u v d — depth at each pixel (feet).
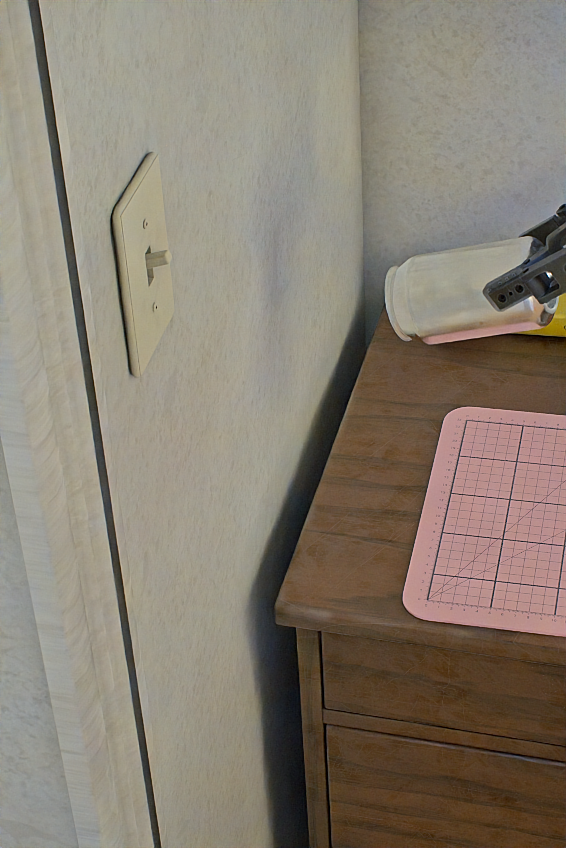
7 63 2.612
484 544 4.725
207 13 3.745
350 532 4.804
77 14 3.010
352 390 5.842
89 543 3.221
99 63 3.143
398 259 5.727
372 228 5.678
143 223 3.422
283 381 4.846
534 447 5.031
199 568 4.219
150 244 3.483
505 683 4.642
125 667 3.528
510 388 5.267
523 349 5.416
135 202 3.362
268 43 4.263
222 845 4.796
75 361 3.045
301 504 5.270
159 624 3.942
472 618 4.511
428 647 4.630
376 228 5.674
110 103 3.224
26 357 2.810
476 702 4.715
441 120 5.372
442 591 4.593
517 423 5.119
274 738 5.292
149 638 3.878
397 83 5.331
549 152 5.347
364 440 5.109
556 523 4.776
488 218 5.546
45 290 2.867
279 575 5.090
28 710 3.401
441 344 5.457
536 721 4.702
